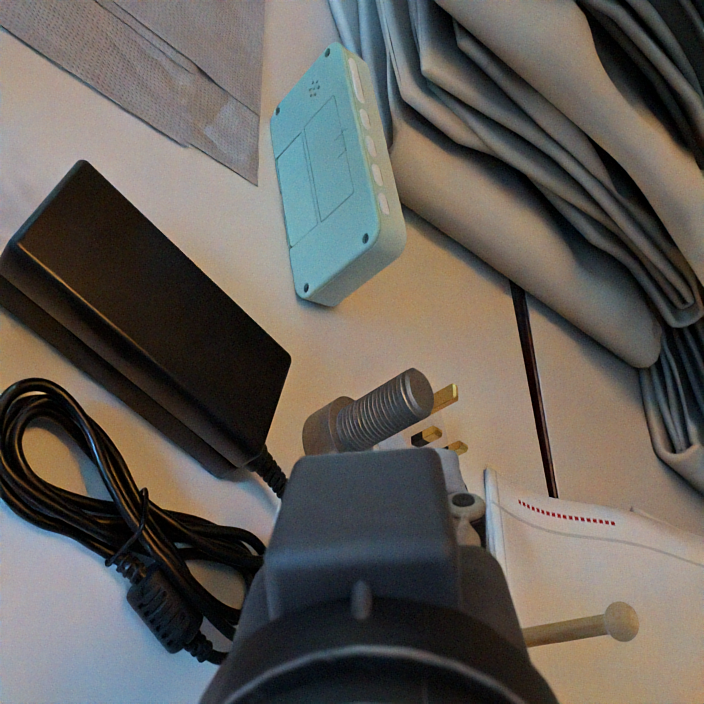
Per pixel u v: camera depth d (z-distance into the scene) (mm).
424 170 403
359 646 84
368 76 329
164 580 200
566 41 360
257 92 358
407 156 392
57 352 218
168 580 201
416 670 83
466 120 408
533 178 455
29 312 206
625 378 672
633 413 650
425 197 416
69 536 195
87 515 198
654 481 622
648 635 375
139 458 226
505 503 387
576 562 394
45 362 214
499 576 123
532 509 404
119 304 208
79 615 193
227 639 226
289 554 94
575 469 496
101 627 196
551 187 465
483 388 433
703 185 448
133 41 299
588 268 547
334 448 275
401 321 387
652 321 611
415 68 388
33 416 194
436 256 453
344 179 303
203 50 333
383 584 93
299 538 96
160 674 204
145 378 215
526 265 488
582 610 378
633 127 411
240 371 236
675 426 669
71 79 266
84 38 276
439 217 434
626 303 575
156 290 221
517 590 360
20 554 187
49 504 187
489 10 356
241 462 234
